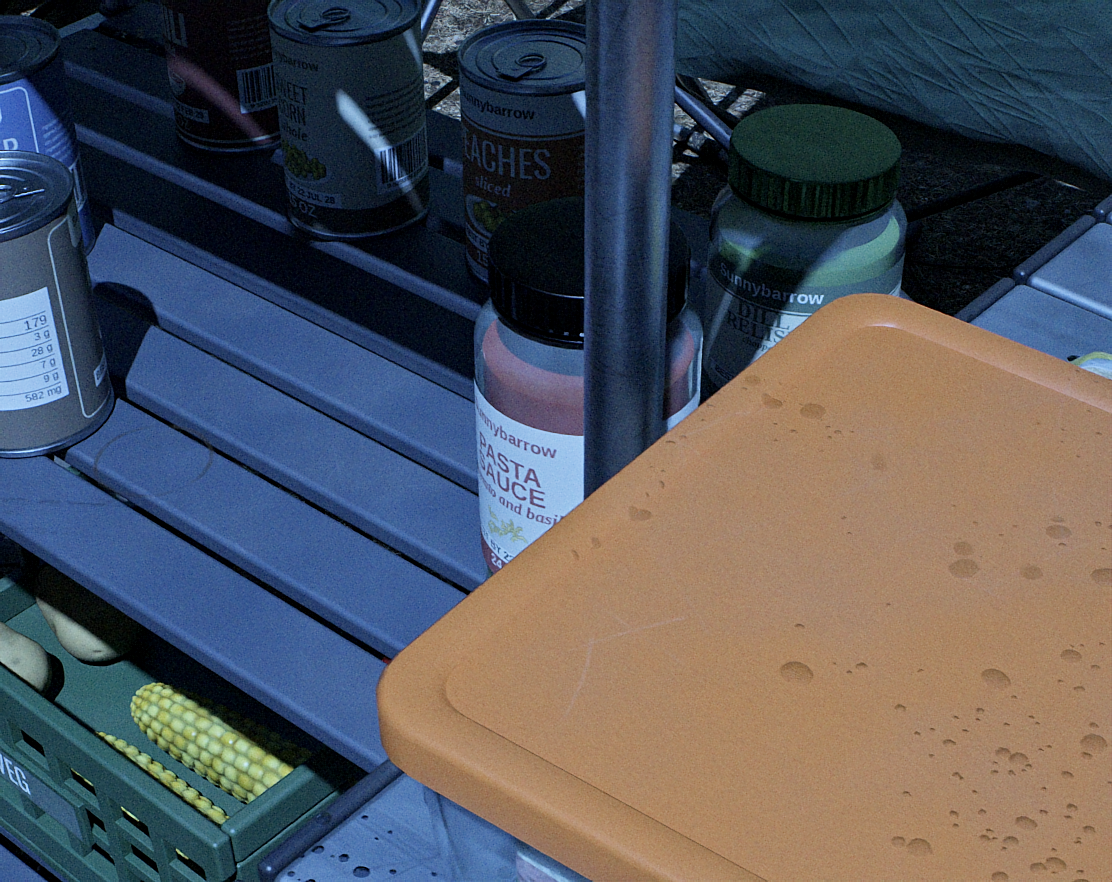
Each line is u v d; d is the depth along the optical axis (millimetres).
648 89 433
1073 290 549
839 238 780
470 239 912
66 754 1024
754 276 766
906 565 360
